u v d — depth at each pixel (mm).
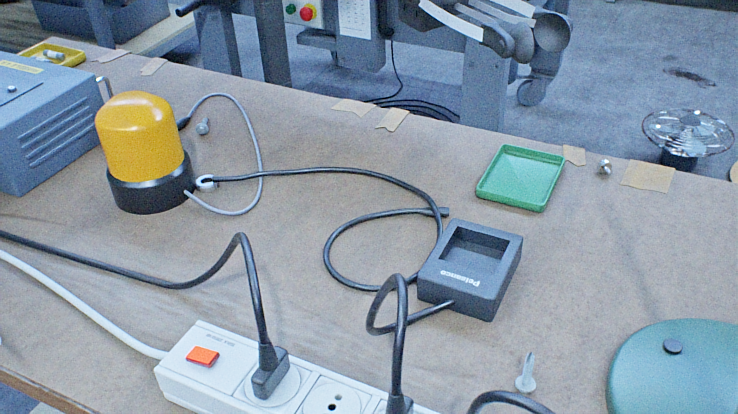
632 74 2502
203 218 702
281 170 753
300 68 2642
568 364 536
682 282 604
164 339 571
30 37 2521
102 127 660
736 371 494
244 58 2732
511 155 771
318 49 2777
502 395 366
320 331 572
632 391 491
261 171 749
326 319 583
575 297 593
